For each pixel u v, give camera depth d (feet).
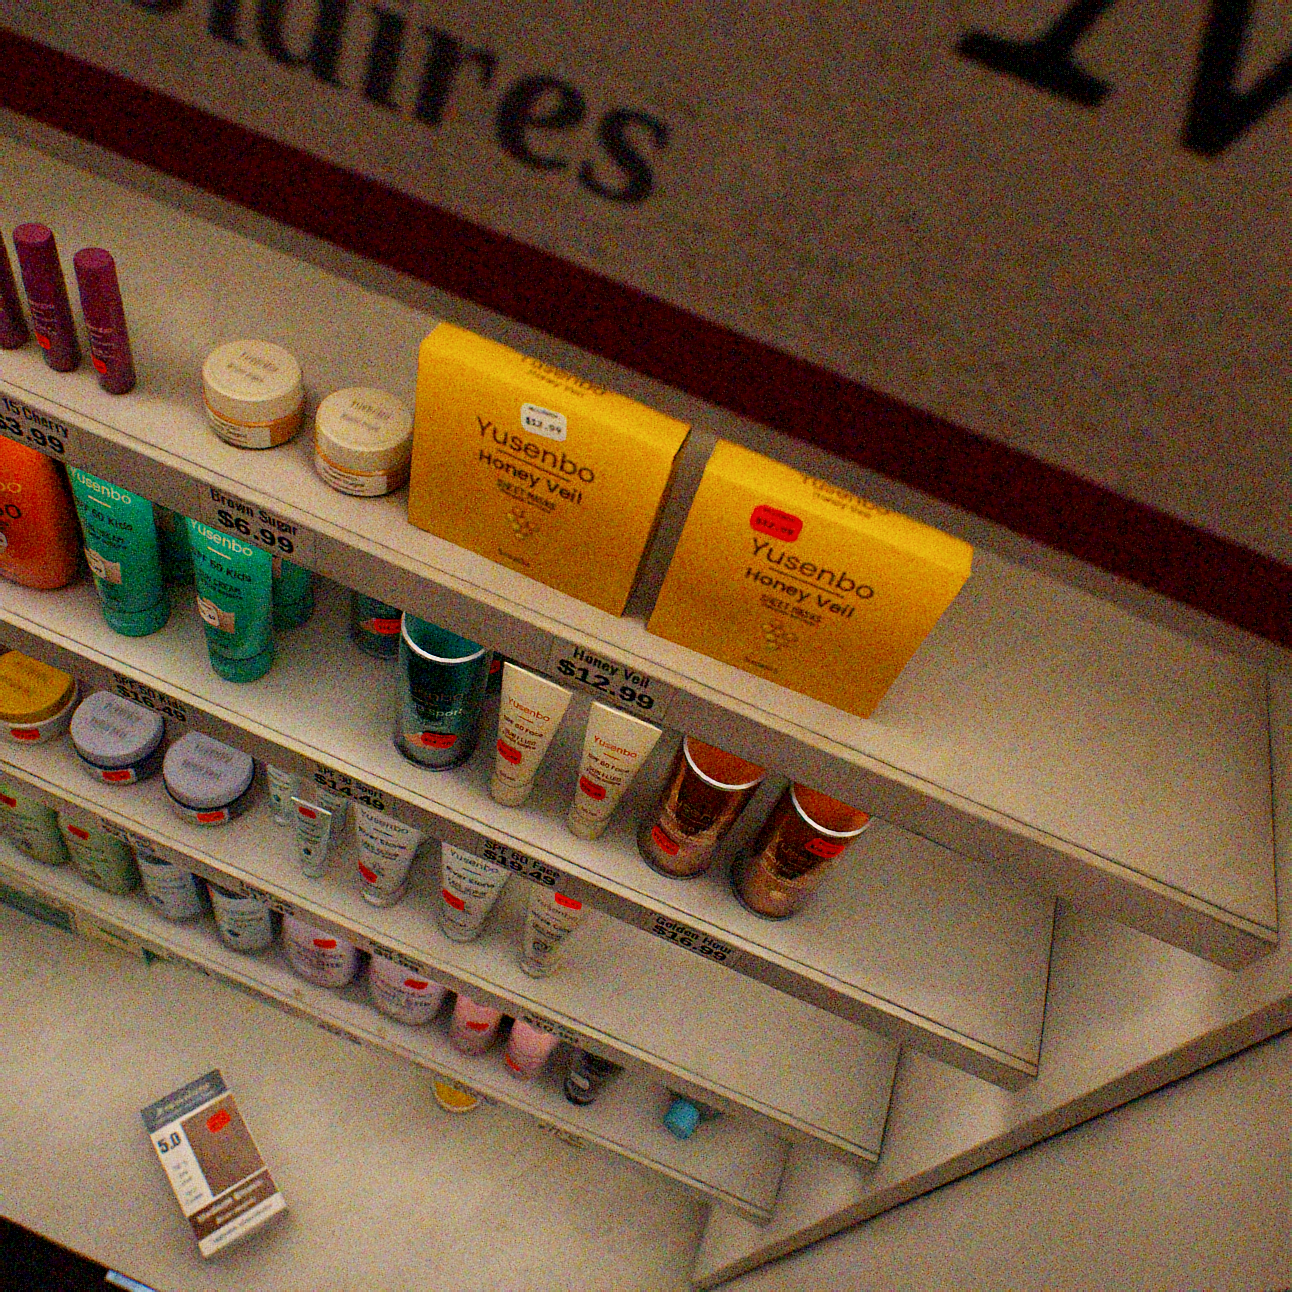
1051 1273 1.767
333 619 2.208
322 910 2.604
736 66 0.671
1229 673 1.757
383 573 1.519
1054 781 1.533
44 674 2.639
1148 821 1.528
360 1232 3.680
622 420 1.294
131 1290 3.654
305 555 1.551
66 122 0.876
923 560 1.275
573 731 2.179
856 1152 2.550
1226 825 1.558
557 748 2.146
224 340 1.683
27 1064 3.749
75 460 1.574
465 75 0.734
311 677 2.113
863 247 0.728
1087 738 1.598
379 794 2.018
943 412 0.798
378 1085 3.978
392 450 1.498
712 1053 2.613
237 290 1.761
